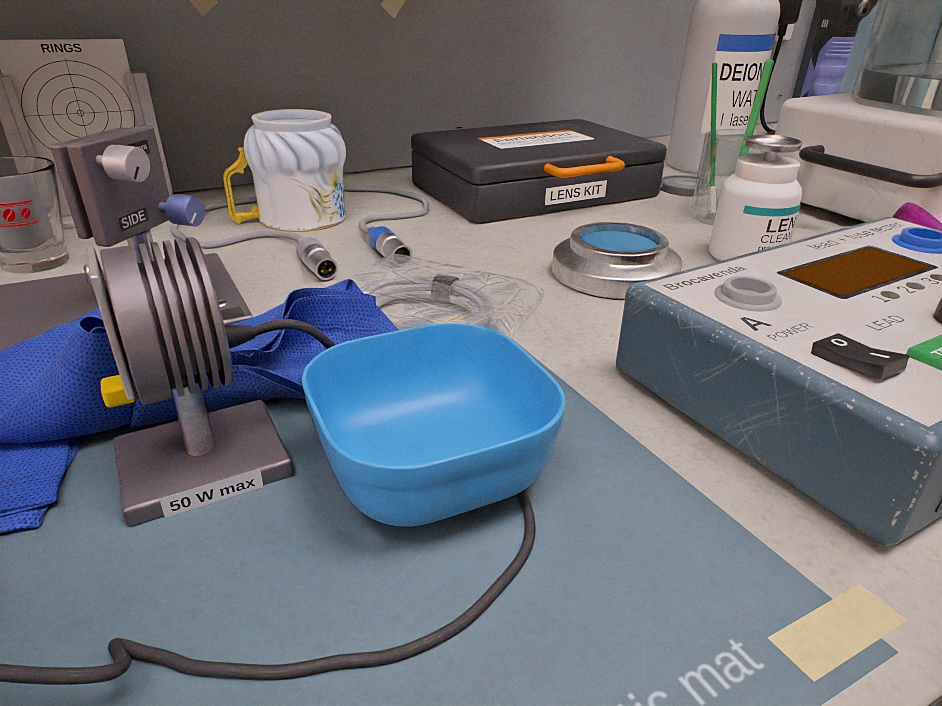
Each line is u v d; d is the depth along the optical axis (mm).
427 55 723
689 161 757
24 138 540
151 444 298
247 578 245
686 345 318
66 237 551
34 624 228
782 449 285
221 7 611
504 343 310
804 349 285
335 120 706
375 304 373
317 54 668
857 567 256
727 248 516
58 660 216
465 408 324
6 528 262
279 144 534
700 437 326
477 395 326
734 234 508
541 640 224
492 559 255
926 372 270
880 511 253
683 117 747
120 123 571
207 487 275
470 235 574
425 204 631
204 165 664
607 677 213
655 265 465
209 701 205
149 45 598
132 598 237
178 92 625
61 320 393
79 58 538
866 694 211
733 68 696
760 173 486
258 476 285
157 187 395
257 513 275
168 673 212
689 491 291
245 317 401
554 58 800
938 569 256
